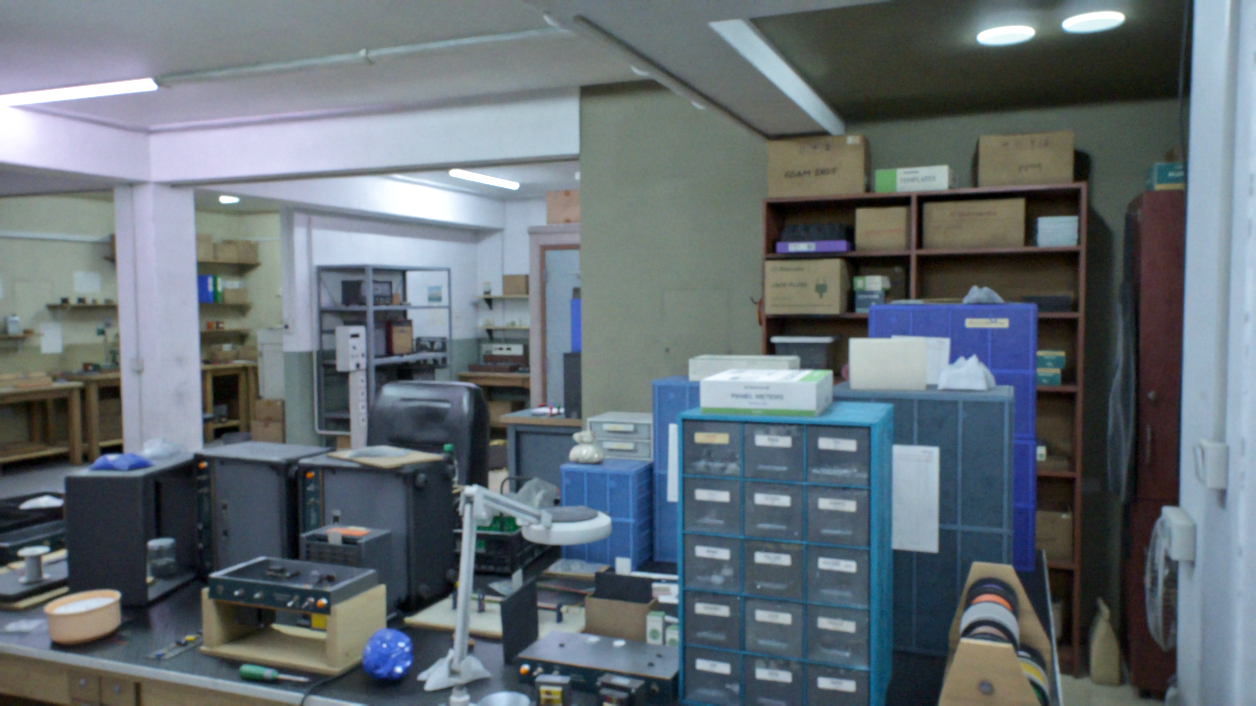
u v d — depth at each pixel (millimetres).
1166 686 3667
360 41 4176
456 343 10260
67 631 2026
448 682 1785
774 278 4231
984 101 4190
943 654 1913
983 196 4152
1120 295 3712
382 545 2120
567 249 8239
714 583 1681
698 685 1765
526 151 5184
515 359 10275
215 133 5979
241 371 11081
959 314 2527
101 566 2267
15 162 5372
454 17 3827
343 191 7945
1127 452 3644
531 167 8174
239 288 11604
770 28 3018
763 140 4429
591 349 5127
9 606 2274
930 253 4057
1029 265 4277
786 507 1613
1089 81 3827
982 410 1860
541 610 2181
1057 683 1801
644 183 4961
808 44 3213
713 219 4833
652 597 2014
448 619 2127
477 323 10655
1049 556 4017
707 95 3435
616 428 4567
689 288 4902
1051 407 4277
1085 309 4226
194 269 6523
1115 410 3722
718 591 1666
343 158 5633
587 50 4344
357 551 2062
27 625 2140
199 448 6585
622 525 2532
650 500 2622
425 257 9699
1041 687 1548
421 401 3894
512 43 4050
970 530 1880
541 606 2115
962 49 3303
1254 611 1643
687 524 1708
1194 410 2055
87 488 2258
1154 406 3626
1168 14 2930
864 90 3937
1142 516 3662
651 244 4965
